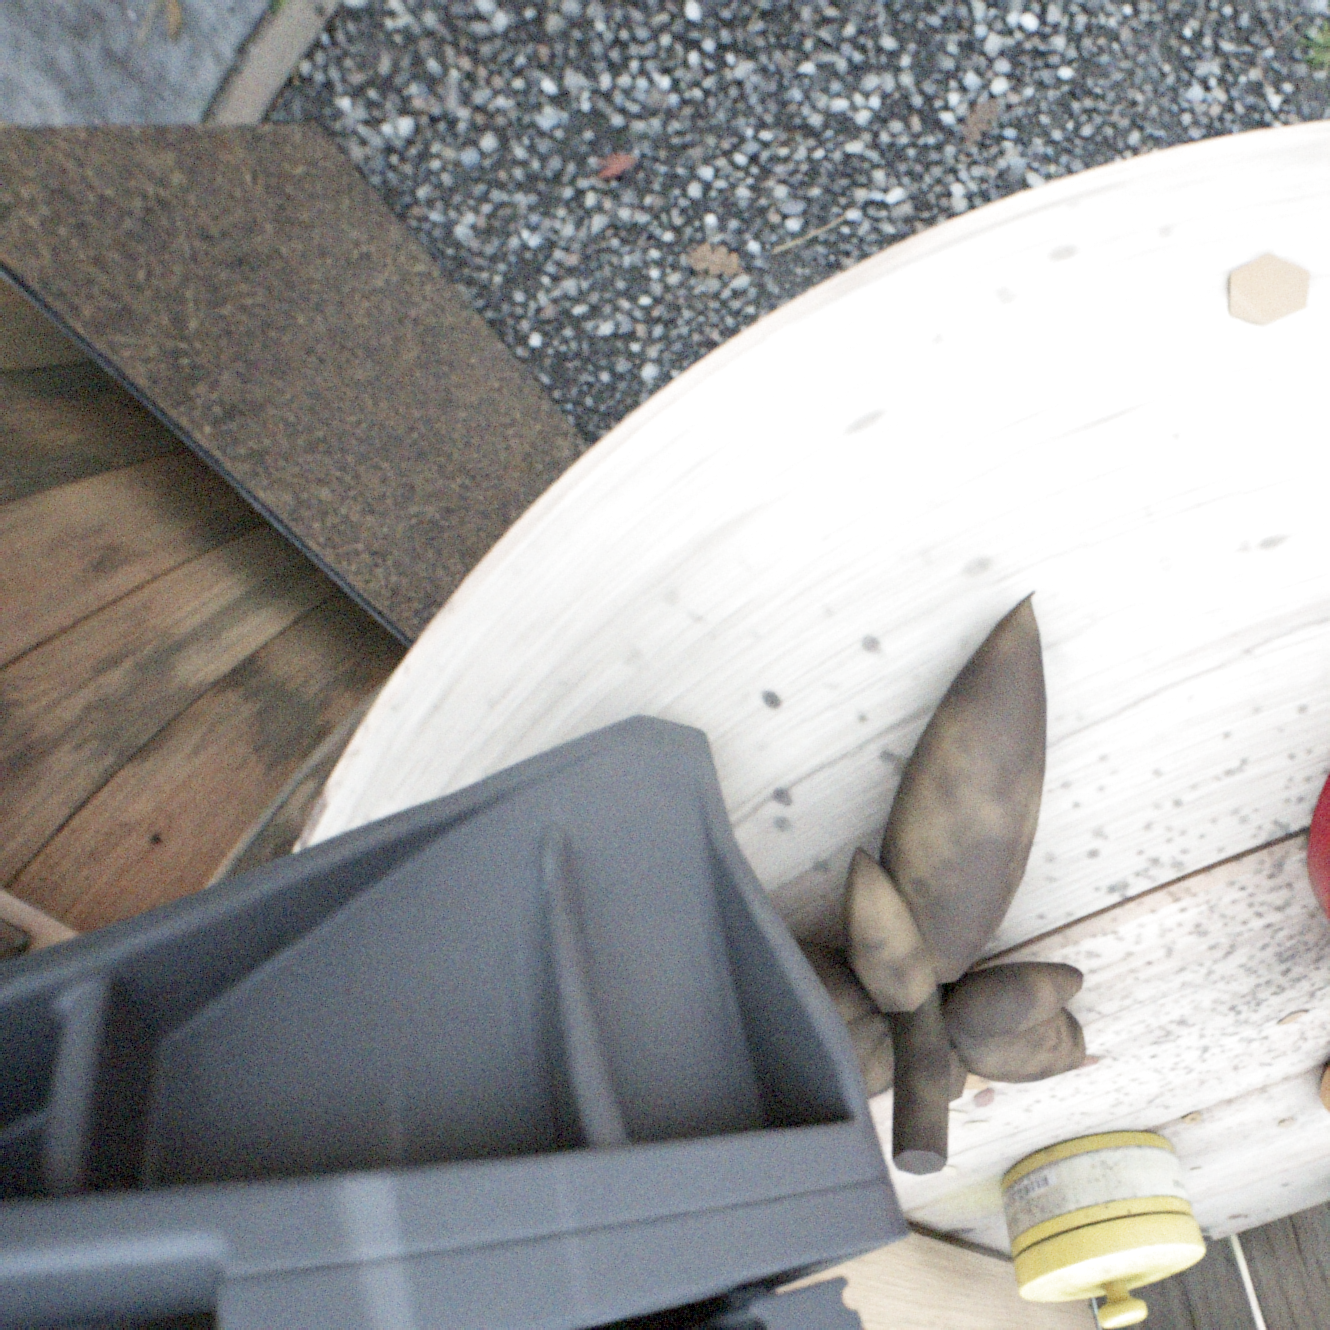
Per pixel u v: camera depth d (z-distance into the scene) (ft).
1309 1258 1.700
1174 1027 0.691
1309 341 0.177
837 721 0.325
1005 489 0.234
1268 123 0.779
